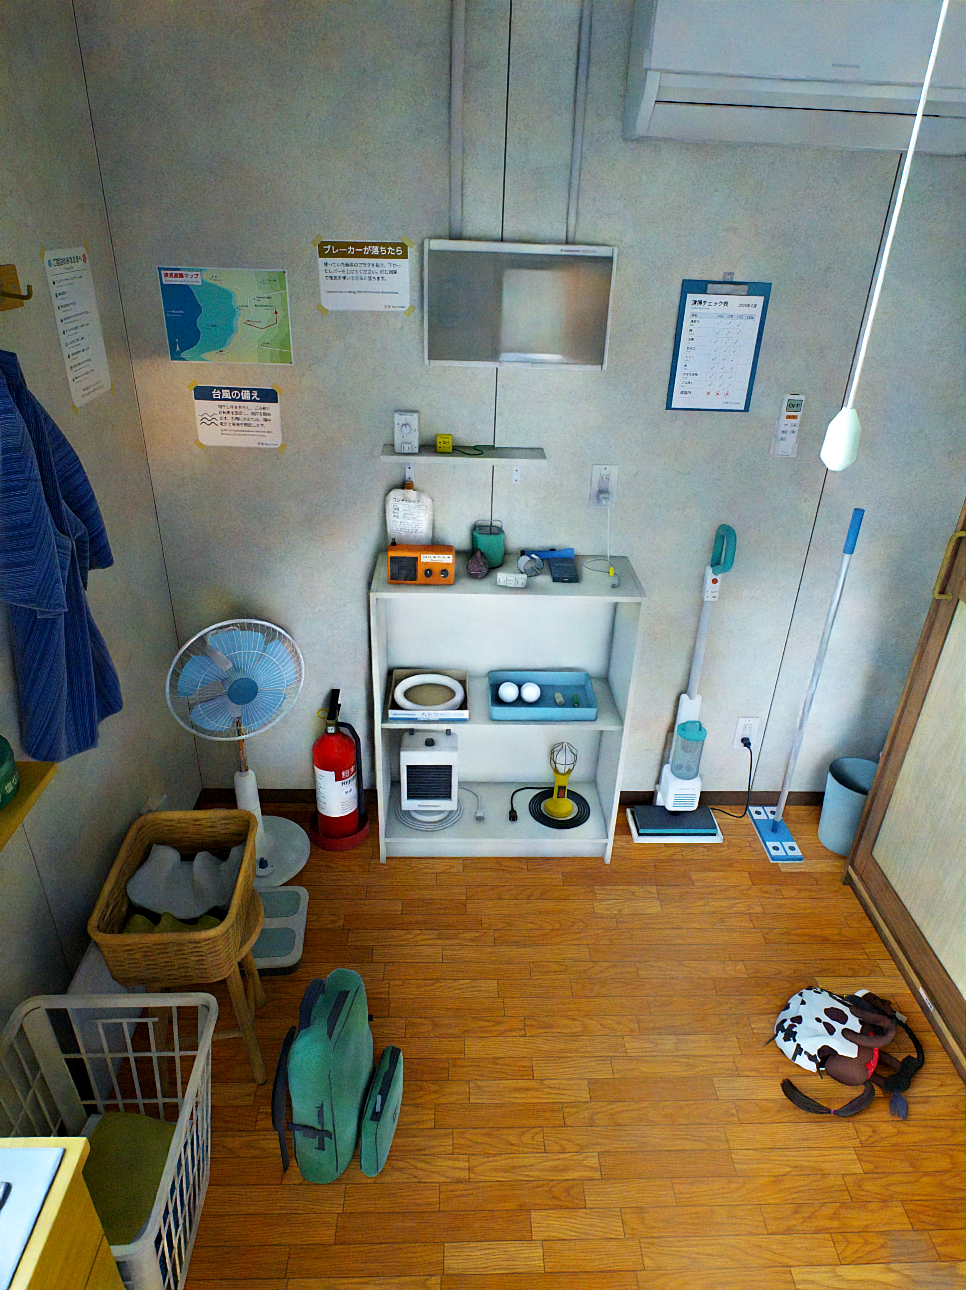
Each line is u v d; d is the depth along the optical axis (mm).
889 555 2307
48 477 1373
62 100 1618
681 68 1557
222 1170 1639
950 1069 1892
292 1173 1639
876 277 1952
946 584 1945
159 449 2091
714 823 2564
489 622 2359
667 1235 1562
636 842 2545
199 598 2297
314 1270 1489
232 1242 1525
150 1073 1817
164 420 2056
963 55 1560
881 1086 1835
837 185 1856
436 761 2357
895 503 2232
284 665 2103
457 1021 1963
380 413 2067
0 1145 852
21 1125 1517
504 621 2359
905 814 2115
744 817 2675
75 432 1703
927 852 2015
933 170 1846
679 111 1650
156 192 1815
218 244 1870
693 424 2109
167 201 1824
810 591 2354
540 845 2456
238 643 2012
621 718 2255
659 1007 2018
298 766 2590
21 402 1311
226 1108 1753
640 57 1618
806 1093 1829
